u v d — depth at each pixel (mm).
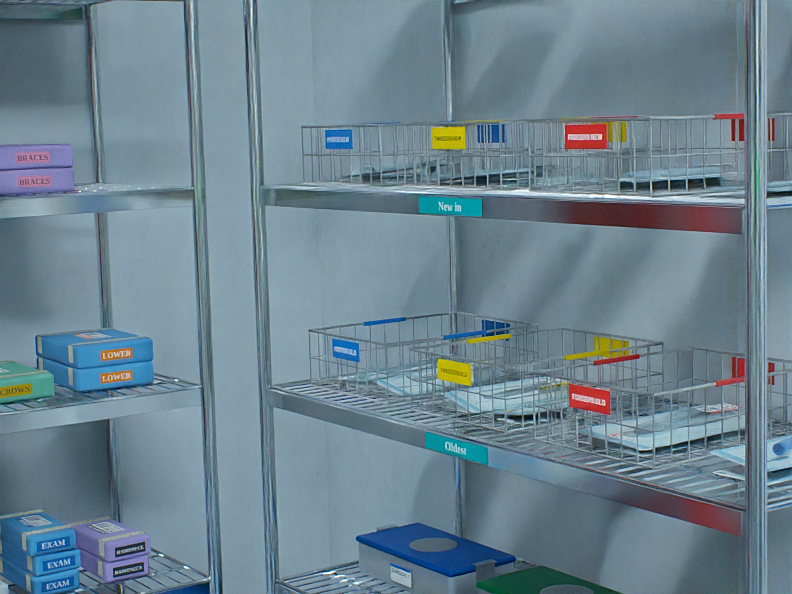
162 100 3033
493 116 2735
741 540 2326
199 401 2632
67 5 2884
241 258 3165
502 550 2829
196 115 2580
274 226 3205
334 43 3150
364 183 2454
